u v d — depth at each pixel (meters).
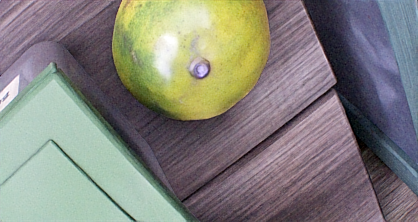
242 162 0.329
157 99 0.223
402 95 0.379
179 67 0.211
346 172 0.368
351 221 0.398
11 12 0.233
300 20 0.294
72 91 0.172
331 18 0.436
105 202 0.194
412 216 0.481
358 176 0.375
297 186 0.355
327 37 0.482
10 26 0.236
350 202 0.386
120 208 0.198
